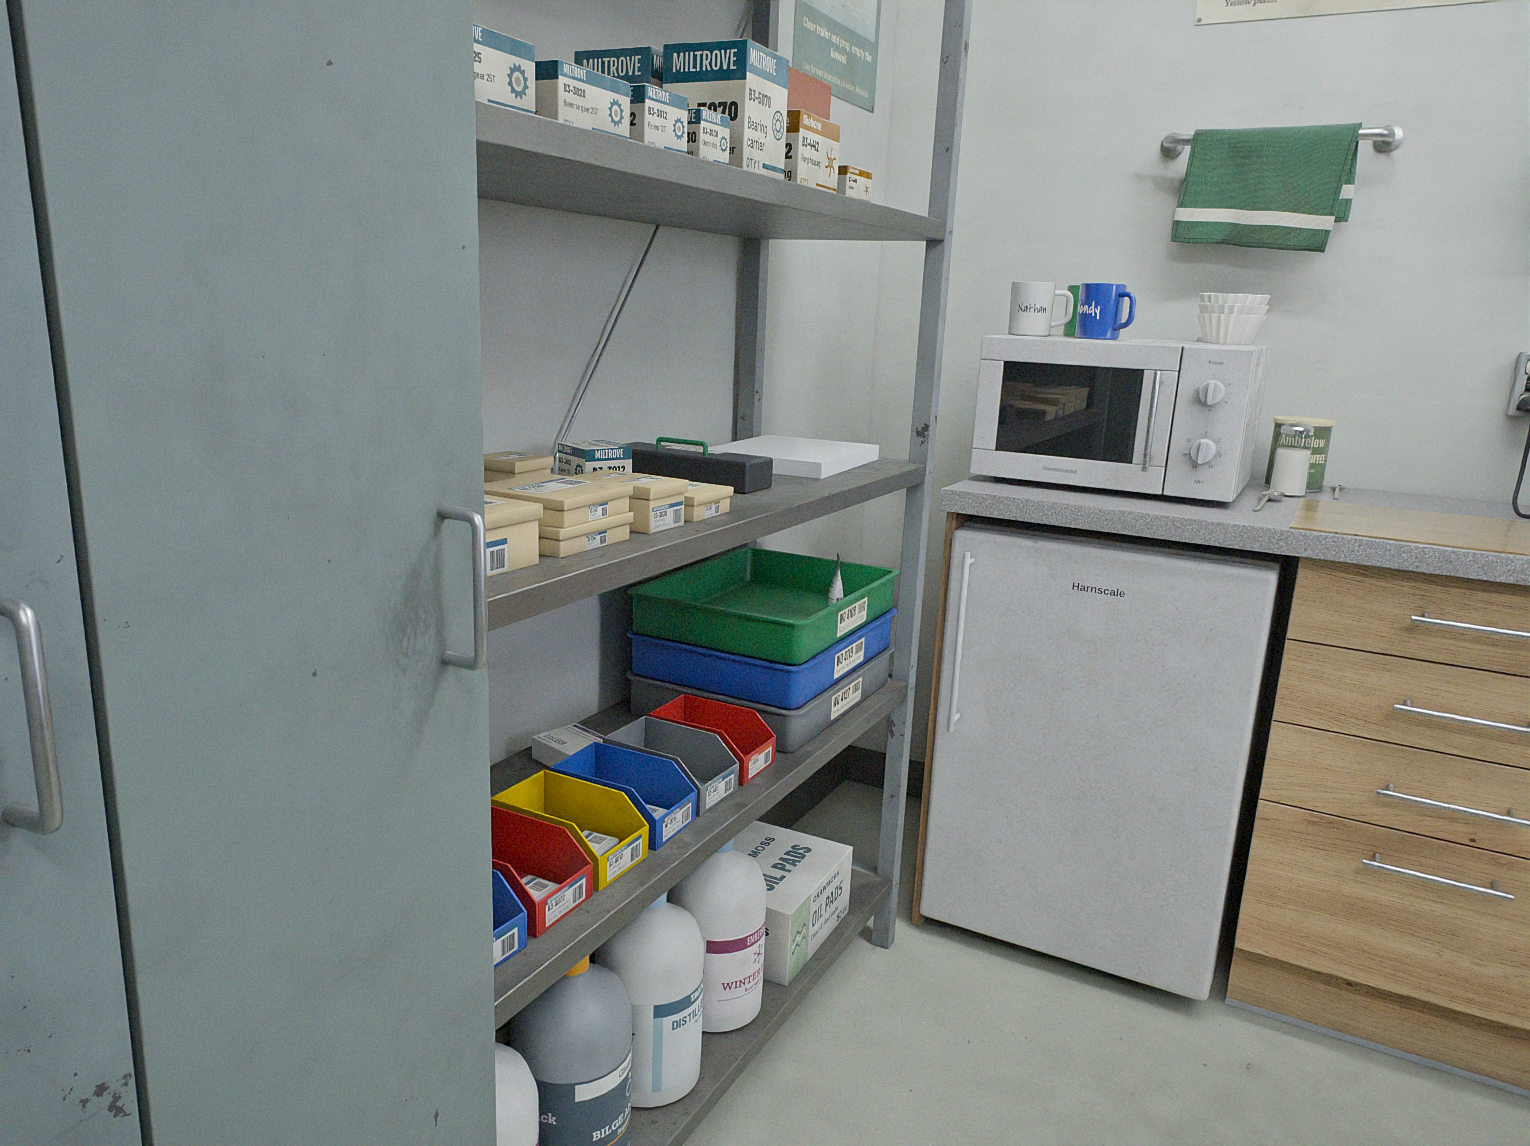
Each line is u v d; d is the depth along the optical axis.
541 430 1.582
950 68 1.744
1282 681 1.799
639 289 1.740
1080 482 1.970
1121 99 2.258
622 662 1.865
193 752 0.635
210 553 0.625
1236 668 1.804
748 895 1.602
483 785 0.869
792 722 1.643
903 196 2.511
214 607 0.632
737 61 1.227
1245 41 2.135
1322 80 2.089
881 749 2.829
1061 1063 1.835
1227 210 2.134
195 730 0.634
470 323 0.777
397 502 0.743
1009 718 2.009
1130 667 1.885
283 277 0.639
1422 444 2.131
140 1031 0.636
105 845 0.597
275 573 0.665
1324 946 1.853
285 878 0.709
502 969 1.101
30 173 0.522
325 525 0.693
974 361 2.510
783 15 2.003
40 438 0.535
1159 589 1.836
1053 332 2.415
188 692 0.626
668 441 1.583
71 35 0.520
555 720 1.721
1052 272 2.390
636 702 1.770
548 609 1.024
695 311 1.895
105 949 0.607
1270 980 1.972
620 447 1.497
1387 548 1.654
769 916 1.743
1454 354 2.078
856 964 2.084
